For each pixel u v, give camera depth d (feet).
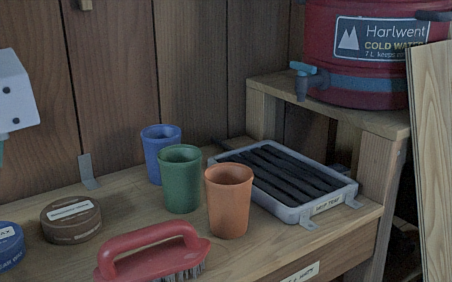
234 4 3.043
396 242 3.315
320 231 2.294
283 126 3.749
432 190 2.477
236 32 3.130
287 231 2.296
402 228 3.647
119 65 2.704
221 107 3.273
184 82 3.015
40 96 2.494
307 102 2.829
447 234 2.598
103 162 2.860
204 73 3.085
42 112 2.530
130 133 2.904
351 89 2.580
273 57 3.410
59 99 2.562
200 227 2.336
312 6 2.649
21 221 2.404
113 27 2.604
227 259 2.095
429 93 2.391
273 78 3.293
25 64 2.392
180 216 2.434
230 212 2.158
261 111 3.249
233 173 2.314
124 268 1.865
